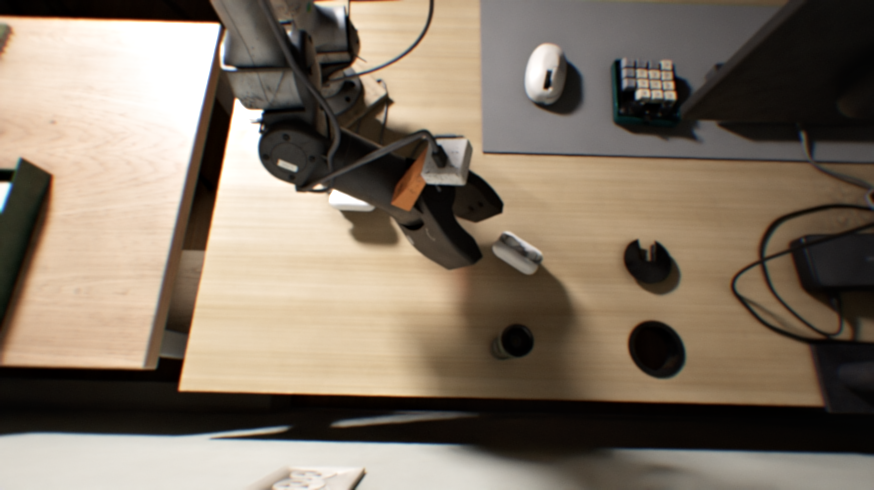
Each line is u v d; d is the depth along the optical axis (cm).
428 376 53.1
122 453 42.2
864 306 56.6
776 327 55.3
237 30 32.0
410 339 54.4
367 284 56.6
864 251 56.1
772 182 62.2
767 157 63.1
